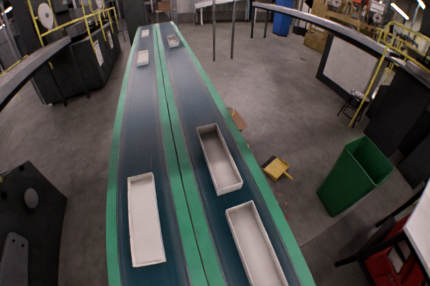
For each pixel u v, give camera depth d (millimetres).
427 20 687
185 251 439
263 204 530
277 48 4527
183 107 862
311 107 2411
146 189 563
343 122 2168
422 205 473
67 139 2009
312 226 1225
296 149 1828
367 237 1055
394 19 8733
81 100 2742
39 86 2321
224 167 625
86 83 2733
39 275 686
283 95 2628
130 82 1060
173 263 413
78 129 2151
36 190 976
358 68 2148
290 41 5329
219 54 3962
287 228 473
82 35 2325
